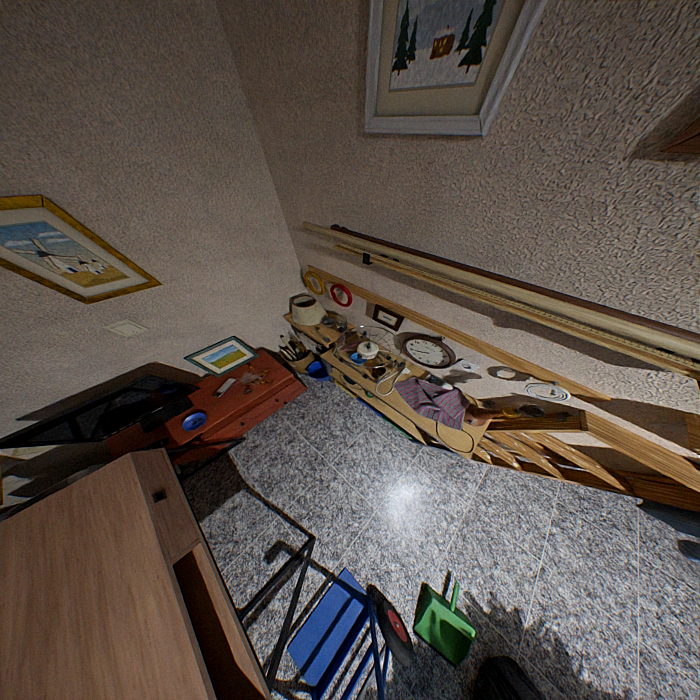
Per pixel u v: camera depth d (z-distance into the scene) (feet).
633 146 0.756
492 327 1.809
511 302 1.170
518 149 0.936
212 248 2.256
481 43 0.778
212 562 1.821
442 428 2.608
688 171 0.727
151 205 1.697
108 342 2.243
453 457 4.319
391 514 3.613
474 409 2.709
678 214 0.805
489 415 2.348
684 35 0.582
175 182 1.693
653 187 0.794
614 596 3.041
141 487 1.889
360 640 2.686
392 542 3.359
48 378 2.109
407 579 3.079
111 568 1.531
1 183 1.212
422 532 3.461
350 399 5.197
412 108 1.039
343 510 3.626
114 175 1.463
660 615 2.931
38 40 1.015
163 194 1.697
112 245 1.715
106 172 1.431
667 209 0.812
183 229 1.959
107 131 1.320
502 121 0.904
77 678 1.220
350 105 1.216
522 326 1.614
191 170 1.705
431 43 0.849
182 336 2.821
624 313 1.073
